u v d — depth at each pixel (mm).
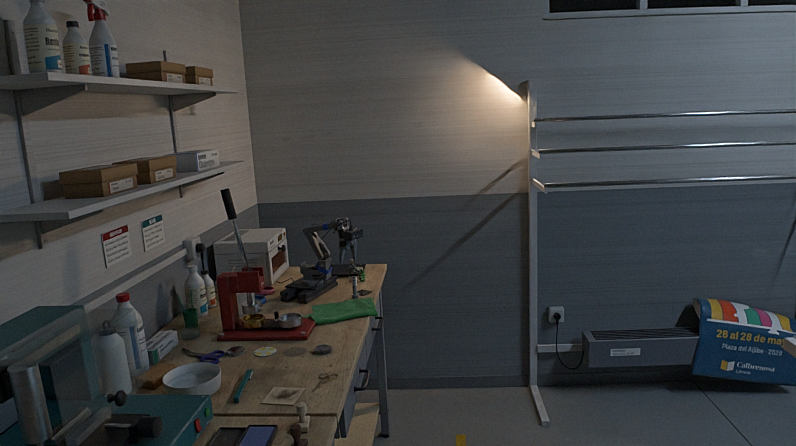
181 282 2226
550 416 2976
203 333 1962
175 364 1649
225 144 2746
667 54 2898
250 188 3092
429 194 3126
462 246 3173
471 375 3326
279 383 1568
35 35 1258
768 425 2739
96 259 1669
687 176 3017
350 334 1894
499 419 2978
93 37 1512
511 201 3105
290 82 3051
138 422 1154
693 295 3146
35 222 1405
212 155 2133
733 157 2980
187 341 1896
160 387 1570
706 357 2994
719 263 3100
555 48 2929
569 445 2708
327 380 1564
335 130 3088
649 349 3018
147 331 1948
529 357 3258
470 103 3014
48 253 1456
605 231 3105
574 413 2990
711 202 3036
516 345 3271
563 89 2969
